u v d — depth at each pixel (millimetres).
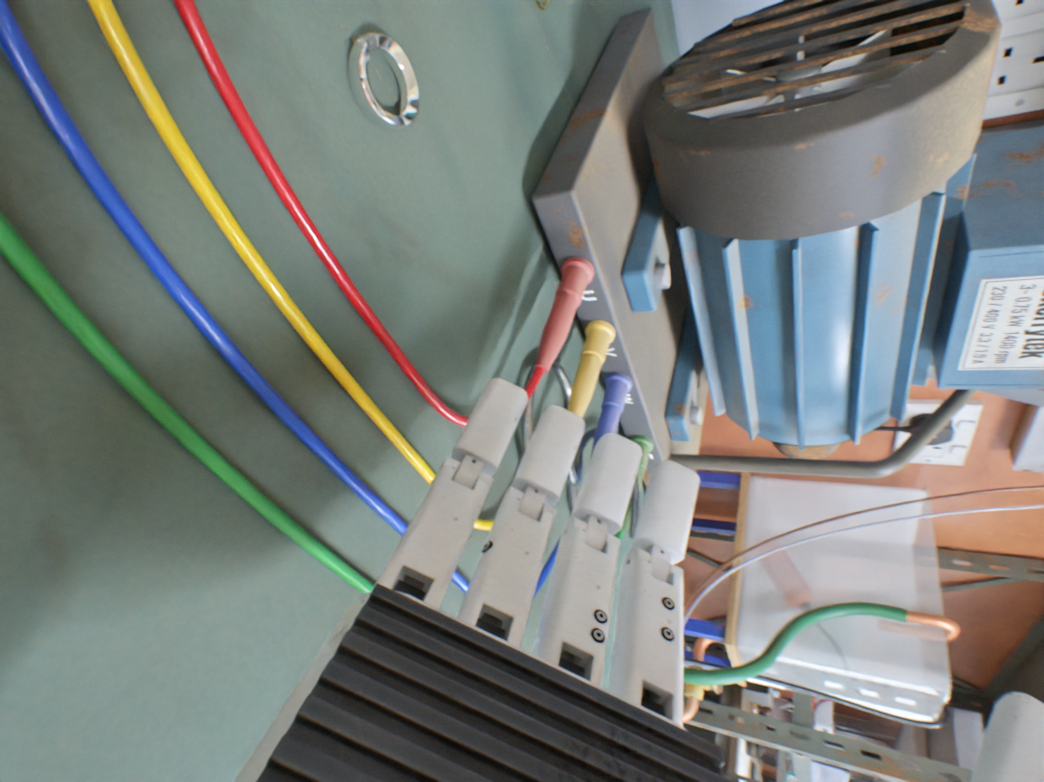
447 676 95
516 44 239
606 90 279
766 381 330
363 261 161
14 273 91
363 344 161
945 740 1528
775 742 936
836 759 894
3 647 90
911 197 227
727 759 1694
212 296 121
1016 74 459
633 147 301
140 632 109
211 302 121
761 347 311
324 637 149
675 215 280
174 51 113
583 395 259
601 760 91
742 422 381
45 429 95
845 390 319
